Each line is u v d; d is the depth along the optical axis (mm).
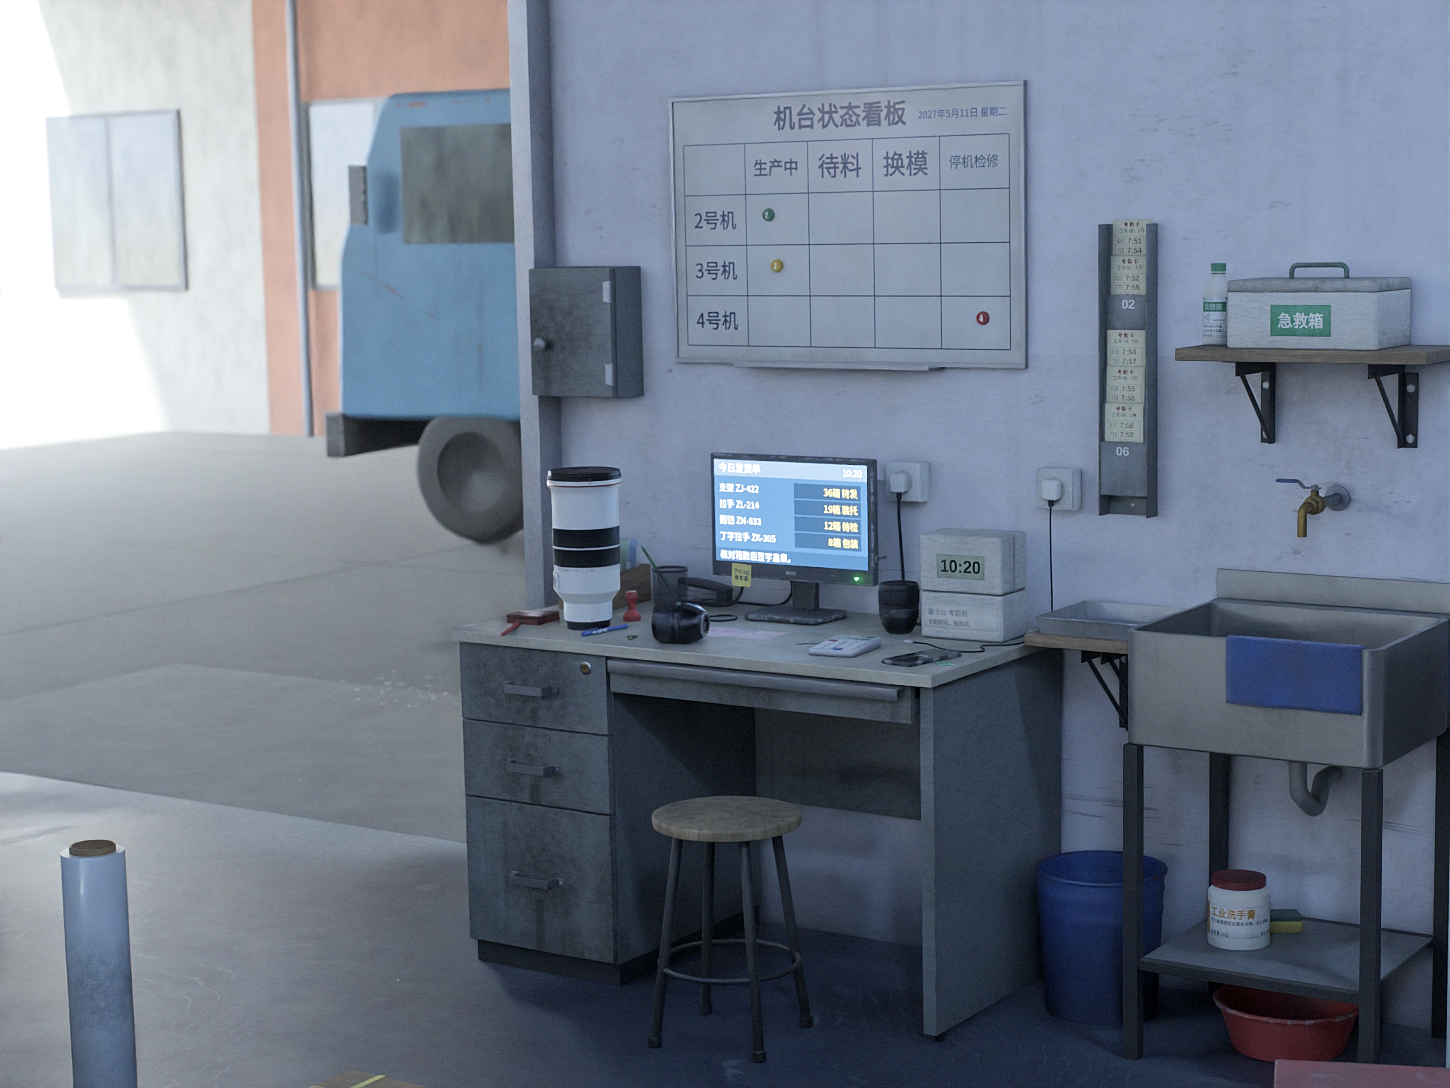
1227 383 5145
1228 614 5137
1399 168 4896
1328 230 4989
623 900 5452
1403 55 4866
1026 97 5315
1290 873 5196
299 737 8153
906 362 5534
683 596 5960
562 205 6020
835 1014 5247
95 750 8019
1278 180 5034
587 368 5887
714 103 5734
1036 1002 5296
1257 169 5055
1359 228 4954
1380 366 4821
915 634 5374
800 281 5664
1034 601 5448
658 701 5520
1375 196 4929
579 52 5940
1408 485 4961
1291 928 5054
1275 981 4748
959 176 5413
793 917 5127
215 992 5485
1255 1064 4888
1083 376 5321
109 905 4616
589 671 5378
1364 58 4908
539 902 5533
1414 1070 3516
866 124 5523
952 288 5454
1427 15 4831
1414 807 5032
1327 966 4833
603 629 5478
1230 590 5182
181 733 8256
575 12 5932
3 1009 5396
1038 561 5431
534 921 5548
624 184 5913
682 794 5616
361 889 6299
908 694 4950
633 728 5448
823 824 5818
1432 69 4838
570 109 5974
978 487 5491
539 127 5967
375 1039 5150
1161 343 5214
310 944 5832
